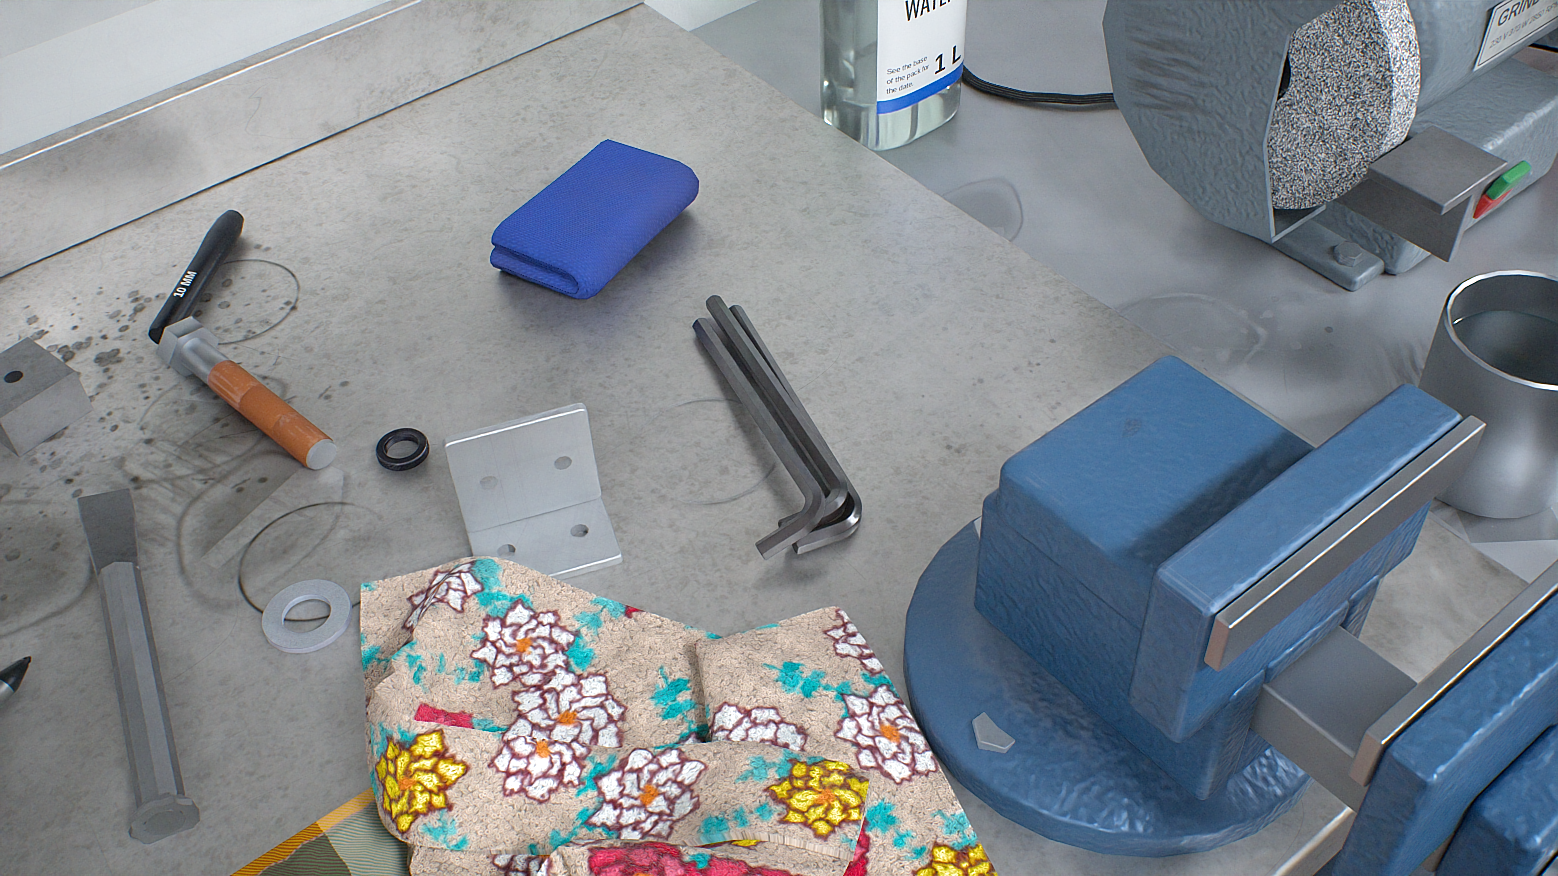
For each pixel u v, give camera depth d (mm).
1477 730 421
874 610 651
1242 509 480
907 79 919
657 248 827
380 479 714
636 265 818
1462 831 472
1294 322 831
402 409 746
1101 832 559
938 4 898
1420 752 416
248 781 602
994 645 603
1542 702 449
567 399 747
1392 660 624
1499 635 443
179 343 749
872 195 854
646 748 588
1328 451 495
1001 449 714
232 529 695
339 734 616
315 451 709
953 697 595
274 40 872
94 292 817
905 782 584
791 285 802
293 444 712
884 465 710
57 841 586
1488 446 699
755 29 1058
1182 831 557
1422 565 658
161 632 655
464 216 853
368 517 698
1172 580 462
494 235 796
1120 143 951
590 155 839
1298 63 744
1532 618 447
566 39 979
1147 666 492
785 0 1084
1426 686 431
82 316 803
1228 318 835
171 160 854
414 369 766
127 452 732
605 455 720
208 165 870
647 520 691
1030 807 567
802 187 861
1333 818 575
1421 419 504
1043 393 740
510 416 740
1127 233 889
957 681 598
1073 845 571
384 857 576
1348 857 456
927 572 644
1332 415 781
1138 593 509
